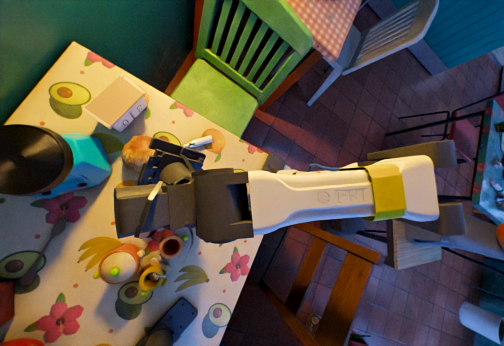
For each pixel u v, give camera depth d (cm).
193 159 34.0
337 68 120.4
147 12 64.9
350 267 60.7
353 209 17.0
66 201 41.2
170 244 47.2
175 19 85.4
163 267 45.6
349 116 177.7
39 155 30.8
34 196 37.4
